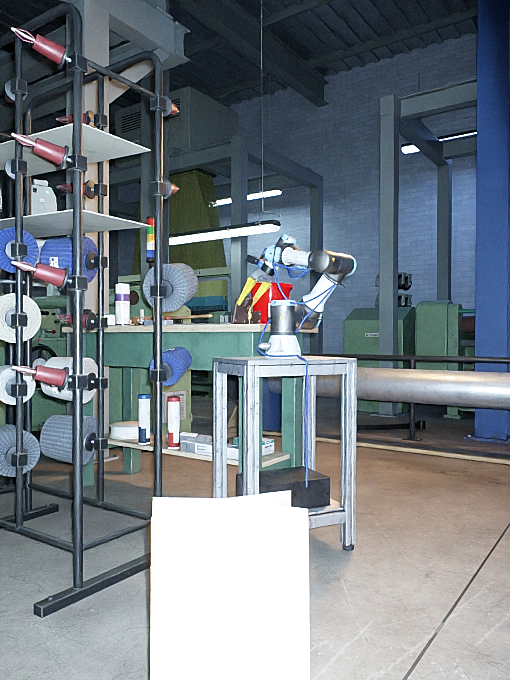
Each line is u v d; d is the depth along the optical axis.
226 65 8.961
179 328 2.297
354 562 1.822
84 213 1.635
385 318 5.247
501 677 1.206
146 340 2.483
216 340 2.253
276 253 1.962
